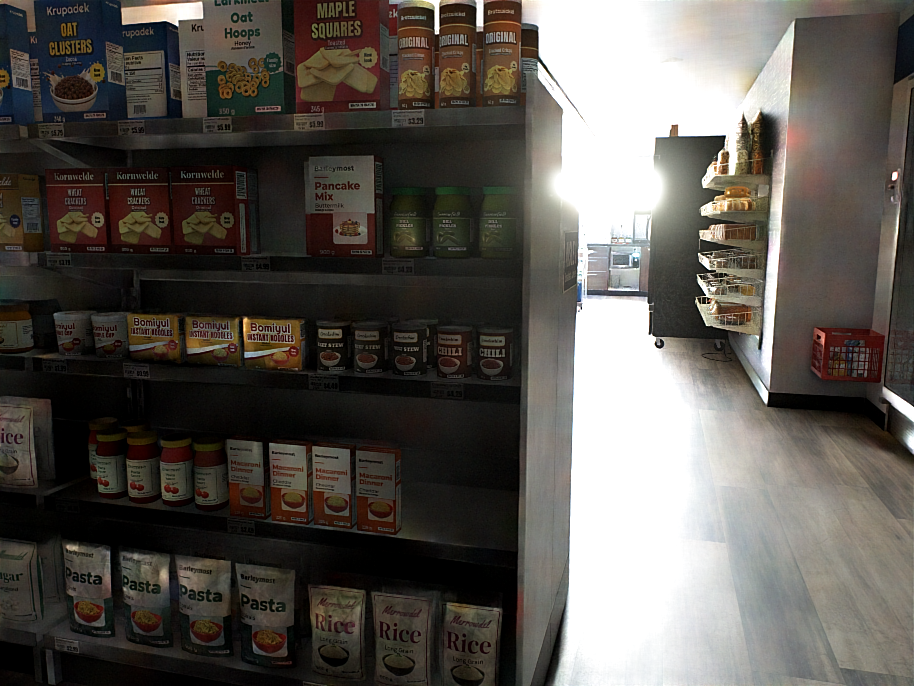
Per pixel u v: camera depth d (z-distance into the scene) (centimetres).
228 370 165.1
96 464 182.0
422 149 184.5
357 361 158.9
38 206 185.6
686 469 363.0
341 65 154.4
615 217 1332.9
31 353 184.8
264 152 195.7
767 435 423.7
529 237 141.2
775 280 484.2
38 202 185.5
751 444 405.8
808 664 200.8
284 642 170.6
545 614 185.7
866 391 475.1
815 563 261.6
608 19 460.1
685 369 621.4
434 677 169.1
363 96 154.2
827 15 449.0
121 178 172.0
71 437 225.6
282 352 162.6
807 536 284.5
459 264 152.0
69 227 177.6
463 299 187.3
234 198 164.7
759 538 282.5
